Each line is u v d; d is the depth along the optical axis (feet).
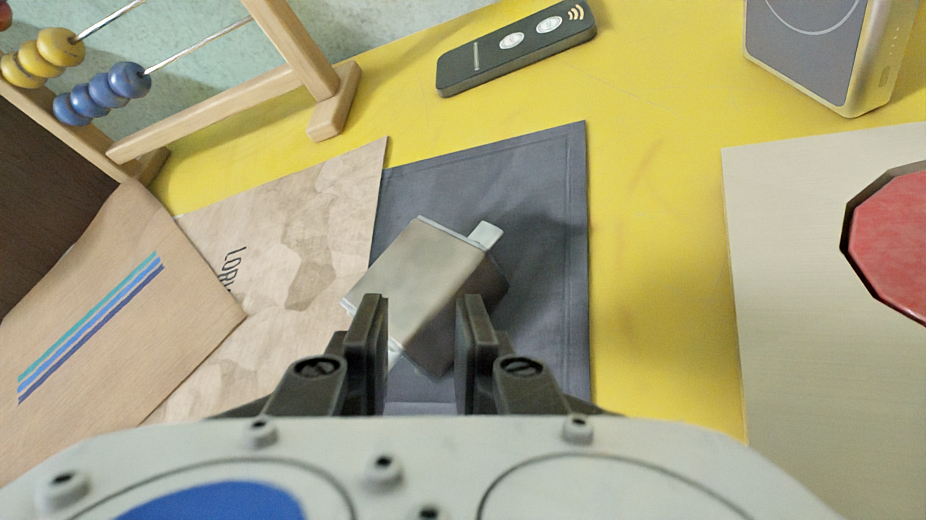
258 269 0.915
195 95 1.752
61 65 1.150
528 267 0.641
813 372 0.383
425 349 0.550
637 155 0.688
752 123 0.635
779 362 0.397
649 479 0.171
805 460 0.351
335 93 1.176
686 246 0.565
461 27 1.218
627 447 0.194
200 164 1.417
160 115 1.865
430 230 0.625
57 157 1.868
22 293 1.709
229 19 1.474
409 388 0.604
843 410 0.360
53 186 1.842
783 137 0.600
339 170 1.018
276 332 0.777
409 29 1.408
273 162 1.206
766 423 0.375
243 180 1.217
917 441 0.331
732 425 0.435
